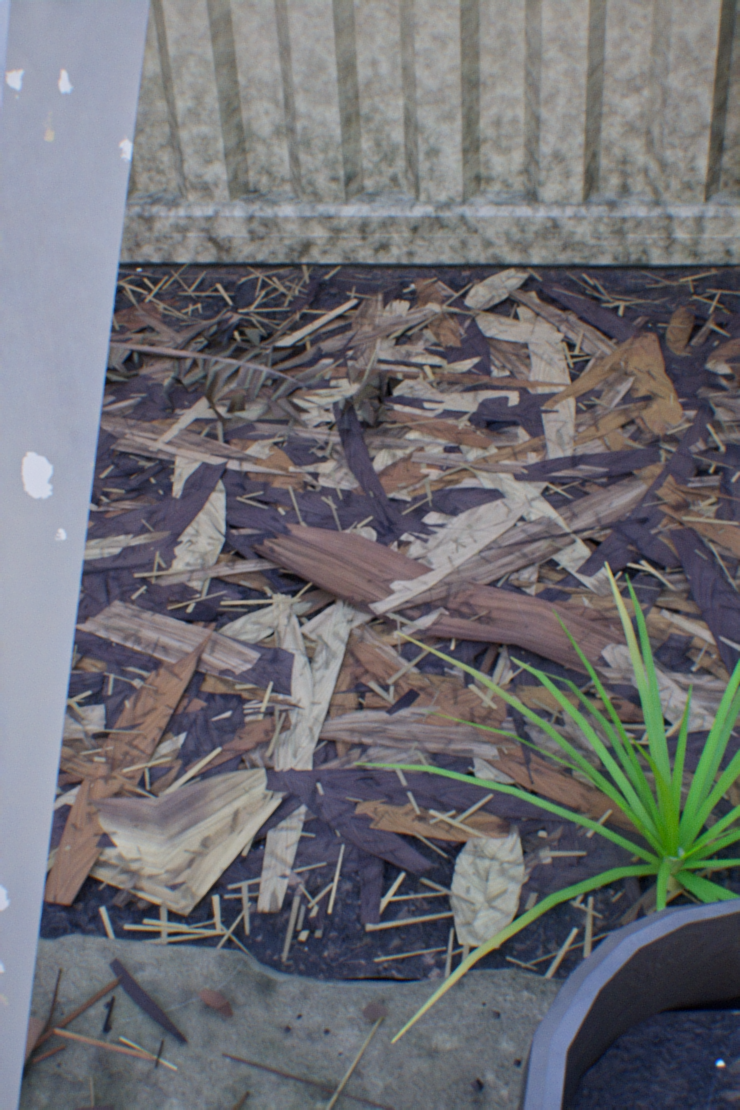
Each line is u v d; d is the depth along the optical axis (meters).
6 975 0.602
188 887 0.861
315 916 0.844
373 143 1.427
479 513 1.116
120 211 0.477
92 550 1.105
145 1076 0.740
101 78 0.455
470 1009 0.761
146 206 1.454
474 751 0.932
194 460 1.187
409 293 1.384
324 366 1.282
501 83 1.380
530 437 1.191
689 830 0.828
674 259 1.425
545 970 0.817
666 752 0.856
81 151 0.463
